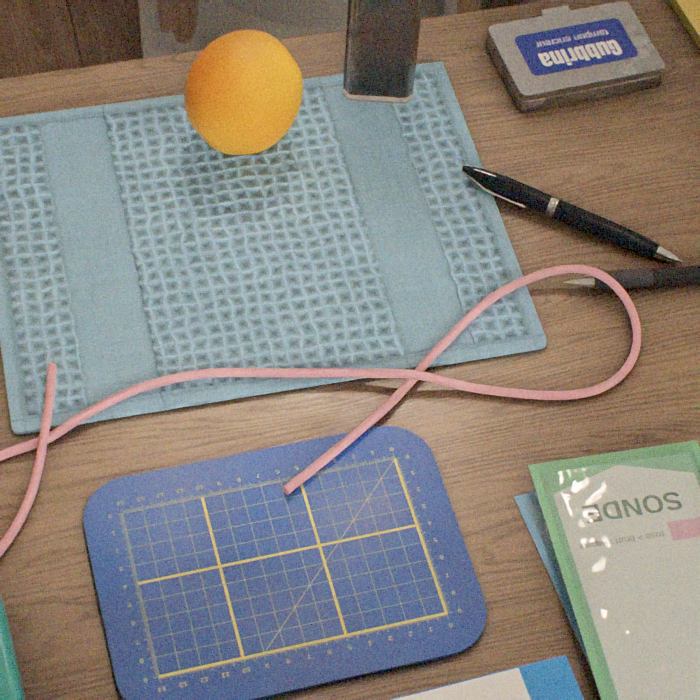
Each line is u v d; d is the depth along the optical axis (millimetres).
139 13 2283
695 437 946
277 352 961
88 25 2386
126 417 933
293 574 878
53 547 883
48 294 976
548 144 1071
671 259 1015
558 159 1064
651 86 1105
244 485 908
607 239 1022
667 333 988
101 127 1055
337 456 922
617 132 1081
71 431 926
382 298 987
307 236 1012
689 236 1033
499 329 979
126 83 1083
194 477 910
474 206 1033
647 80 1099
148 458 919
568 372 967
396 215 1025
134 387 935
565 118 1085
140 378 945
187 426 932
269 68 1002
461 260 1007
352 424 939
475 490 918
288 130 1062
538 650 864
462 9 2147
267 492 907
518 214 1035
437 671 854
